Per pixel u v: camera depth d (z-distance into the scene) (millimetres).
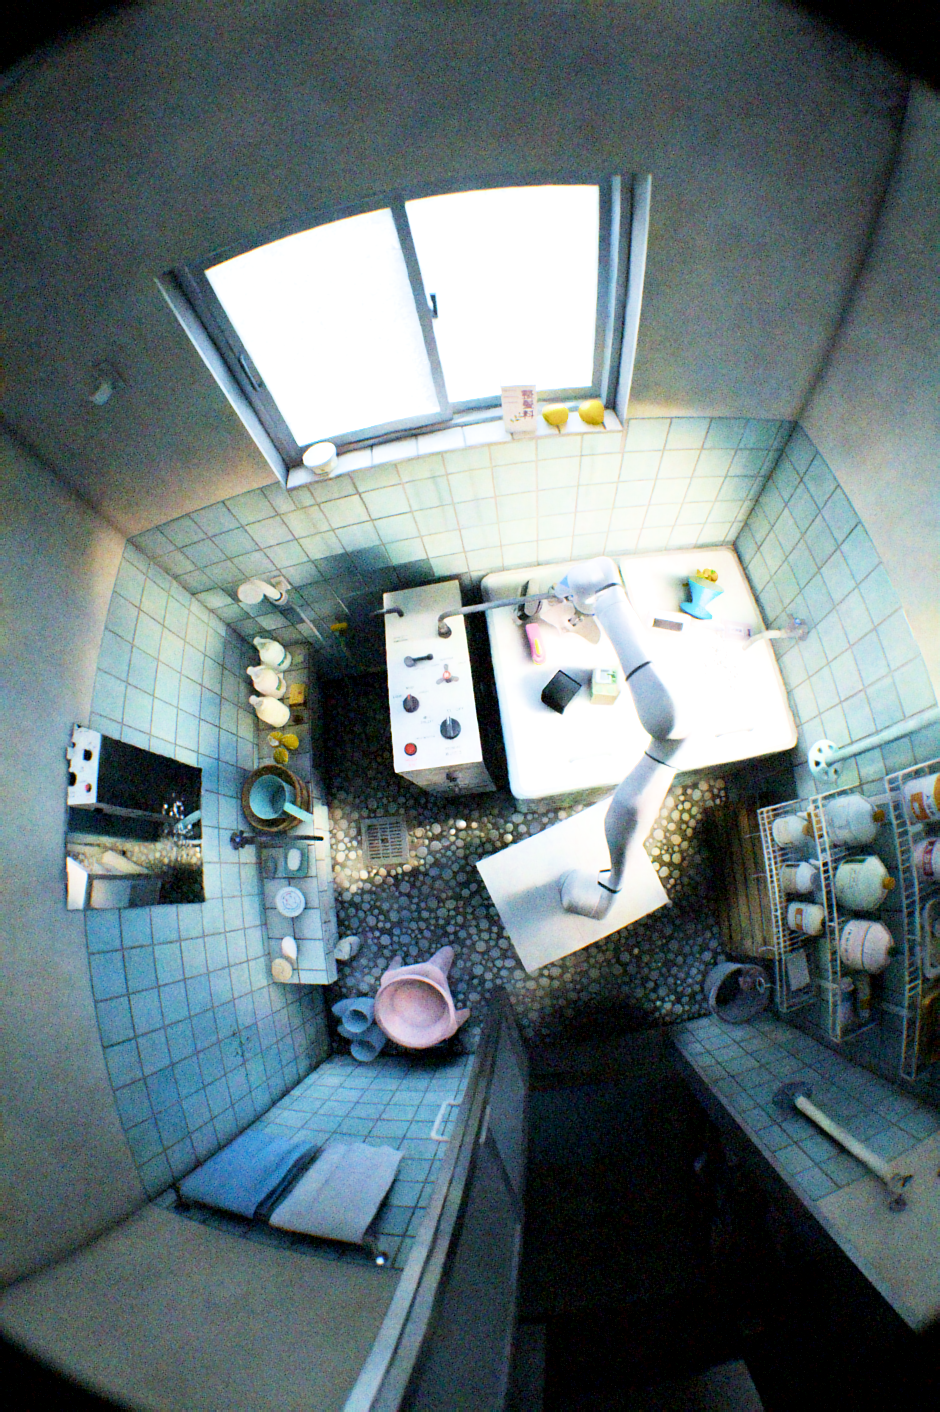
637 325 658
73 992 615
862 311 470
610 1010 1533
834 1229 251
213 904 1182
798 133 196
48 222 248
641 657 776
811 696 1074
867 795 848
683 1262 965
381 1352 134
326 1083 1310
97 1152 458
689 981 1514
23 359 453
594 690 1190
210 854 1230
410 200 478
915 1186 225
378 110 266
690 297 580
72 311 422
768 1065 930
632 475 1067
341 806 1936
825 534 878
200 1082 855
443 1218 381
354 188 388
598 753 1198
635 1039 1470
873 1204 253
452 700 1285
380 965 1711
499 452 978
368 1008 1527
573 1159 1309
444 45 168
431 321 713
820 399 725
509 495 1123
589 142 320
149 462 811
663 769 796
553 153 345
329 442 980
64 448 685
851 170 215
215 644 1439
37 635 715
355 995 1682
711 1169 981
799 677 1124
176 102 165
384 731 2013
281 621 1569
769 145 242
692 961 1539
